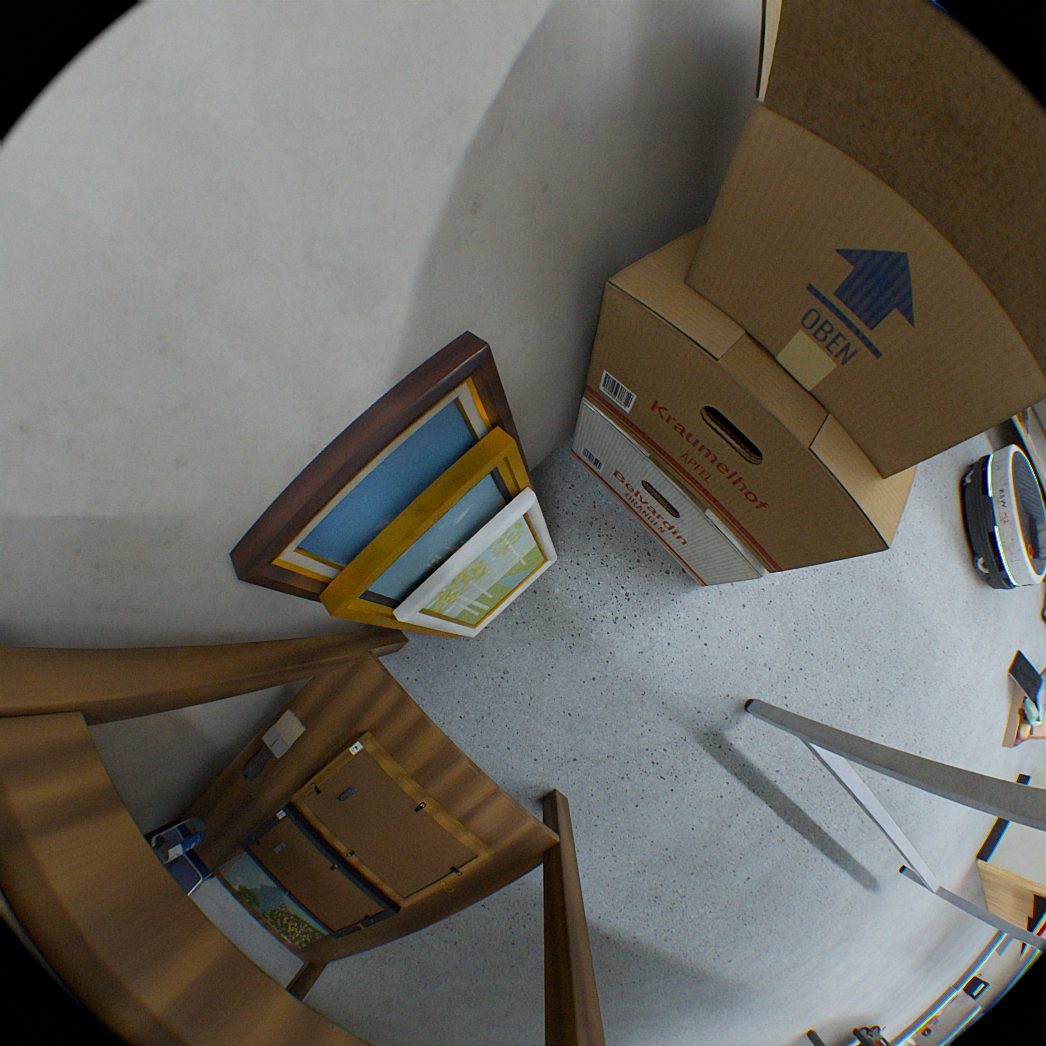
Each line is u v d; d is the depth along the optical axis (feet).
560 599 2.417
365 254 0.558
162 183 0.166
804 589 2.397
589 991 0.546
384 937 1.295
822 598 2.378
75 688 0.286
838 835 1.891
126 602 0.575
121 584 0.537
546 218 0.793
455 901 1.400
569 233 0.903
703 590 2.415
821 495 0.995
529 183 0.649
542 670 2.322
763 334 0.951
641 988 1.578
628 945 1.762
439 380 0.933
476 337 0.972
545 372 1.578
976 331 0.349
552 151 0.588
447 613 1.842
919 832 1.723
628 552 2.476
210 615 0.939
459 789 1.573
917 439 0.690
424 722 1.649
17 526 0.210
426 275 0.717
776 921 1.697
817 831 1.931
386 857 1.413
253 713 1.821
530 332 1.234
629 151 0.698
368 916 1.283
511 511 1.539
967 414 0.491
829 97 0.217
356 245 0.526
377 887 1.405
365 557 1.178
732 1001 1.366
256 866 1.357
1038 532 1.460
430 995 1.554
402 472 1.177
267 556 0.862
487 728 2.242
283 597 1.278
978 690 2.045
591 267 1.131
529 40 0.275
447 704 2.276
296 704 1.653
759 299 0.863
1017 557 1.645
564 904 1.003
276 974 1.406
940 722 2.034
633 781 2.145
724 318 1.013
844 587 2.389
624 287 1.035
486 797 1.564
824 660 2.275
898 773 0.799
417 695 2.287
